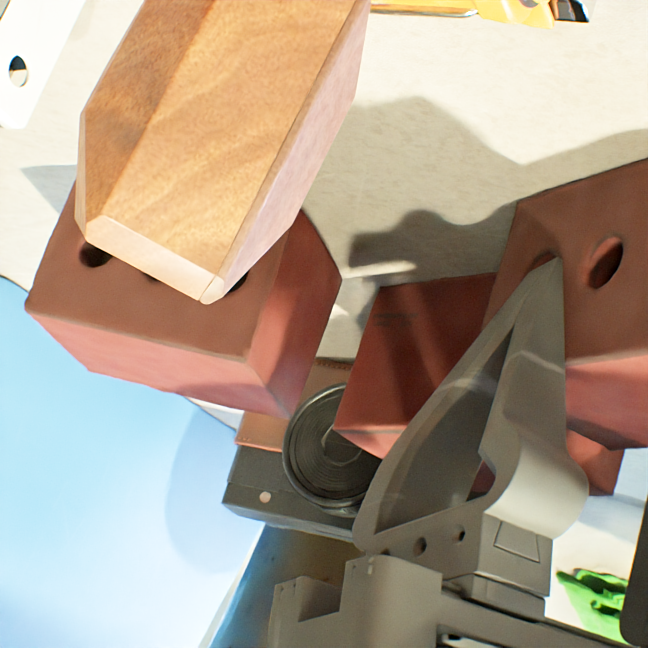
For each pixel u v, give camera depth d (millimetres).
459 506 260
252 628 561
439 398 296
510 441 256
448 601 242
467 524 255
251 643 556
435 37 284
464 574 249
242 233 179
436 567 258
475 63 288
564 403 280
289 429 483
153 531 630
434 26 280
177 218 176
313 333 411
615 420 319
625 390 297
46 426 571
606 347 284
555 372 283
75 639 610
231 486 500
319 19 184
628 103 283
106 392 590
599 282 305
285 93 181
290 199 191
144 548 628
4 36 275
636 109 284
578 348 292
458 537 257
